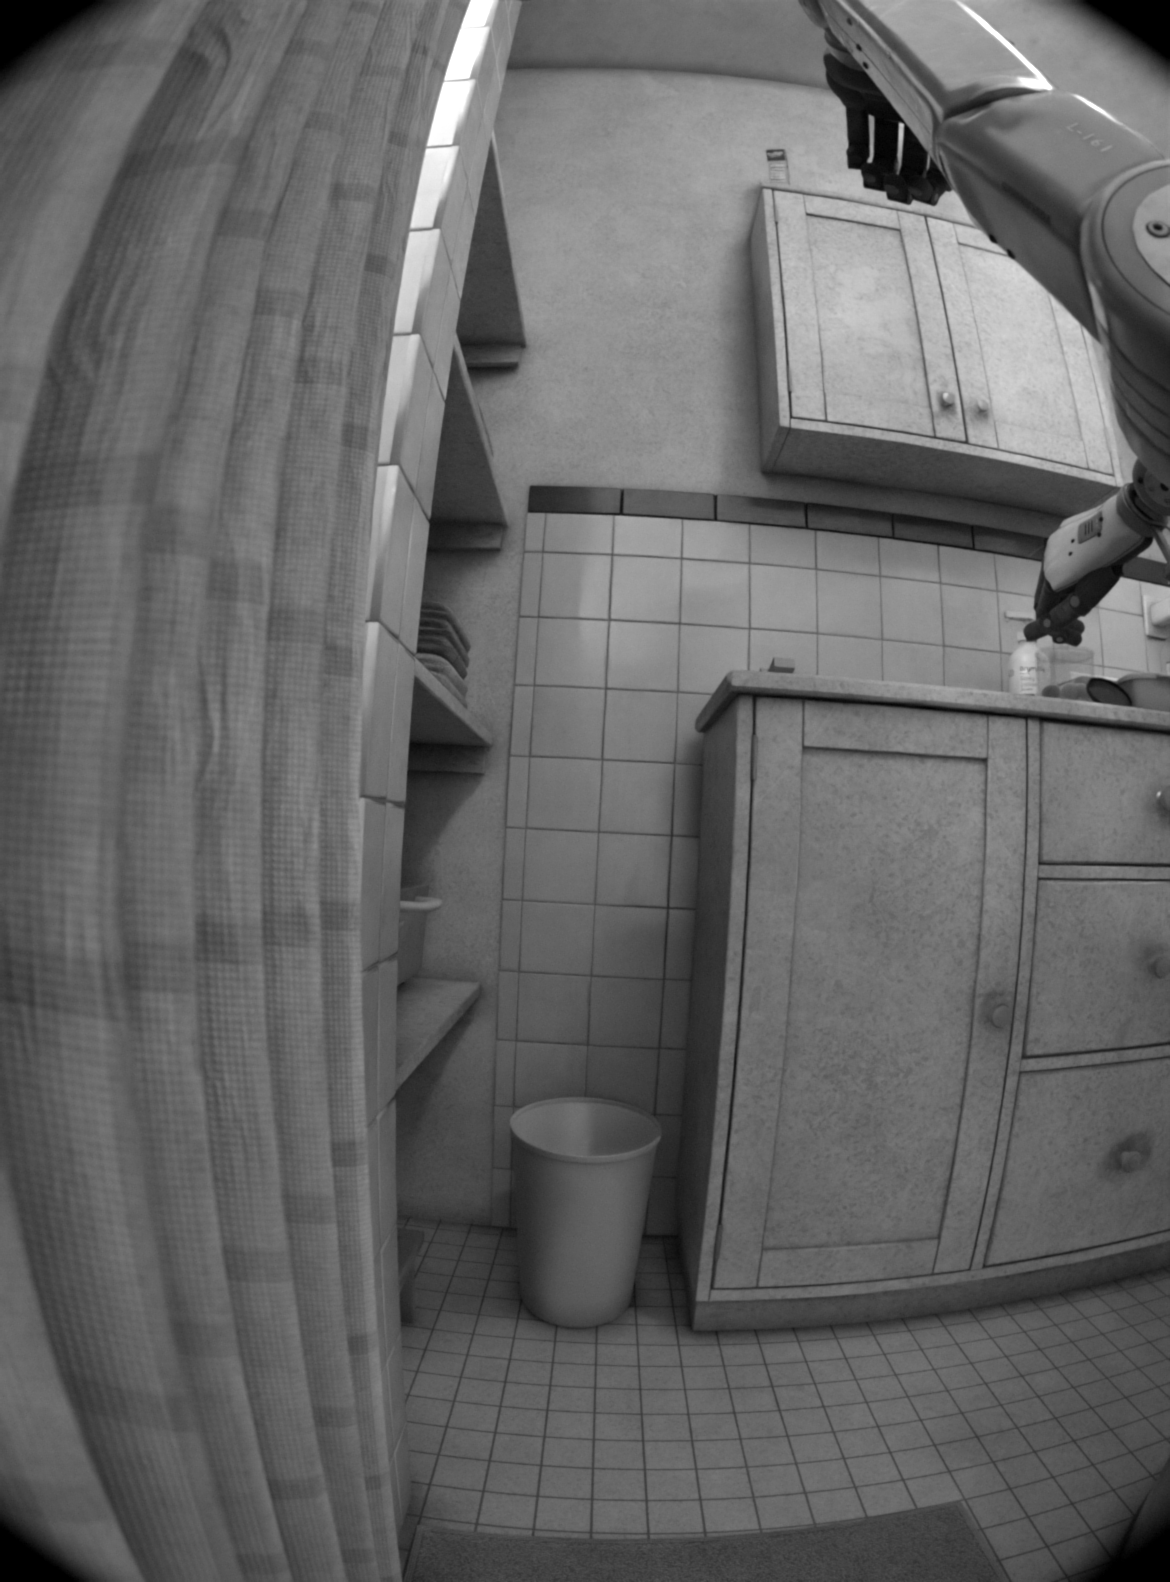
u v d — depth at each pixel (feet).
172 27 0.315
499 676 4.263
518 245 4.439
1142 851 2.959
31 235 0.293
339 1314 0.745
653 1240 3.985
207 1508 0.369
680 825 4.178
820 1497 1.857
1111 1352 2.374
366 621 1.671
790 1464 2.060
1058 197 0.691
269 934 0.755
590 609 4.255
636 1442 2.234
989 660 4.197
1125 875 2.960
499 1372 2.662
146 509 0.417
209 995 0.613
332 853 0.931
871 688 2.980
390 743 1.827
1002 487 4.030
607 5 3.857
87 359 0.416
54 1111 0.383
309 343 0.788
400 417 1.692
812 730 3.021
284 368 0.656
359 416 0.958
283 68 0.537
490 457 3.486
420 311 1.711
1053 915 2.954
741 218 4.427
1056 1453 1.826
